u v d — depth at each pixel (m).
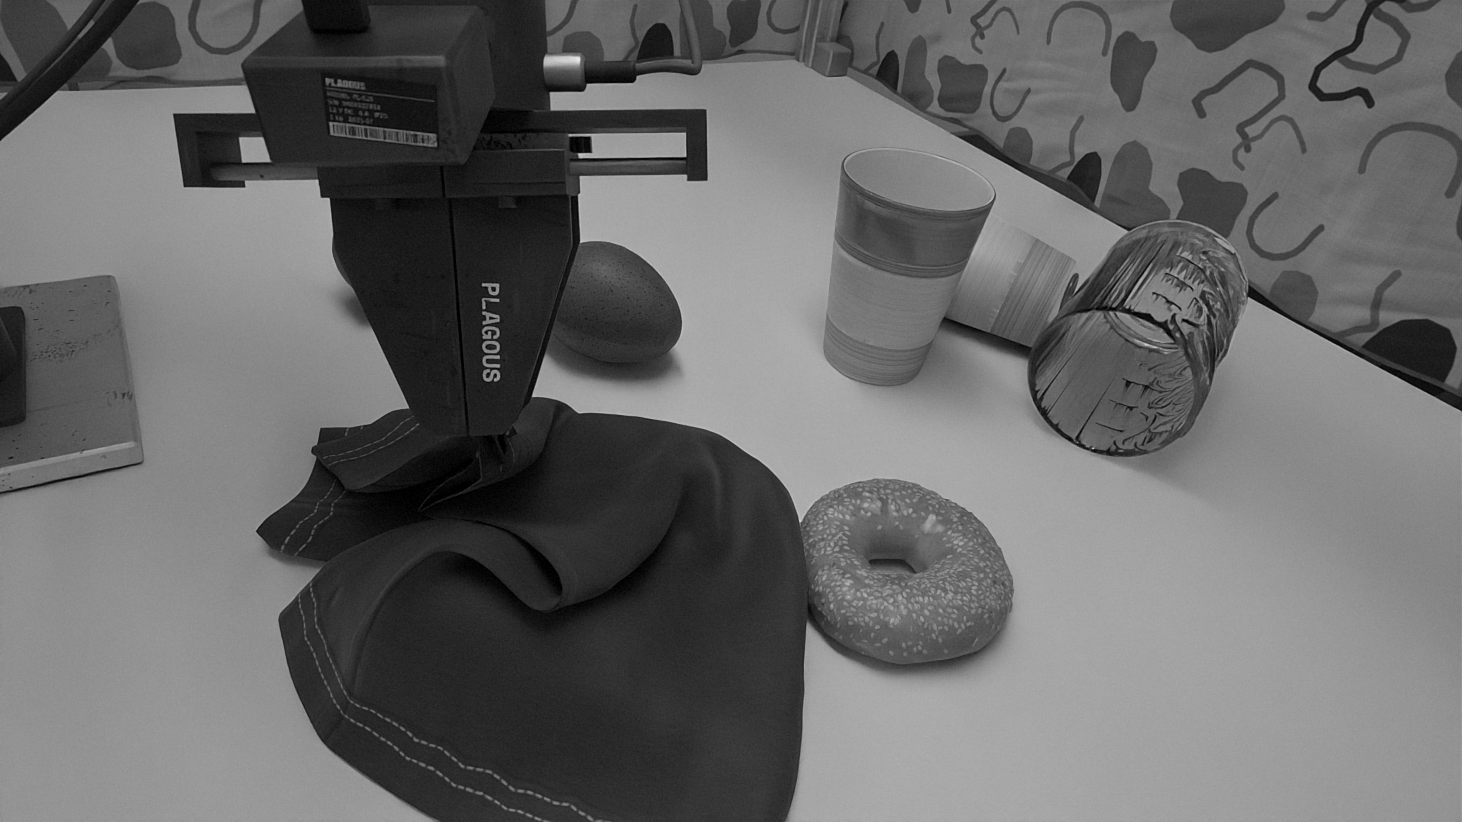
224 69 0.713
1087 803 0.305
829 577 0.344
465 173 0.255
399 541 0.307
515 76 0.251
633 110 0.259
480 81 0.210
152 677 0.298
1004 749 0.317
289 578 0.337
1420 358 0.573
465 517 0.322
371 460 0.375
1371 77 0.568
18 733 0.278
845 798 0.295
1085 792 0.308
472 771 0.276
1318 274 0.606
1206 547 0.419
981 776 0.308
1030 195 0.748
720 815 0.278
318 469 0.383
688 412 0.451
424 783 0.275
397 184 0.254
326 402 0.421
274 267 0.510
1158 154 0.685
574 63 0.263
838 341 0.487
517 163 0.255
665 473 0.344
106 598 0.320
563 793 0.278
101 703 0.289
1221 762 0.325
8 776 0.268
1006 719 0.328
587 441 0.401
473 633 0.277
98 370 0.401
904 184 0.490
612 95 0.814
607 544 0.306
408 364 0.272
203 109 0.673
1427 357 0.570
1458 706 0.361
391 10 0.210
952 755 0.313
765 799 0.280
